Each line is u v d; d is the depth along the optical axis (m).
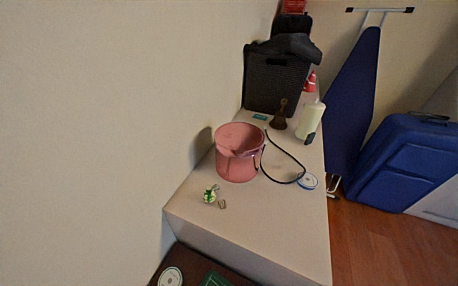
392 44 1.146
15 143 0.169
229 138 0.474
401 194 1.042
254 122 0.814
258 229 0.409
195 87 0.452
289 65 0.695
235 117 0.852
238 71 0.743
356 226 1.134
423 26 1.046
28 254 0.203
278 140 0.699
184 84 0.403
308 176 0.521
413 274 0.925
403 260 0.978
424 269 0.944
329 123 1.209
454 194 1.021
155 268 0.506
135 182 0.337
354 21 1.154
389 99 1.331
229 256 0.457
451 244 1.049
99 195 0.271
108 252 0.319
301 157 0.617
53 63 0.180
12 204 0.179
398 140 0.895
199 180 0.527
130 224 0.355
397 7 1.043
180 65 0.372
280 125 0.757
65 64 0.189
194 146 0.536
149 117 0.327
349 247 1.031
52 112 0.190
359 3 1.097
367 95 1.112
